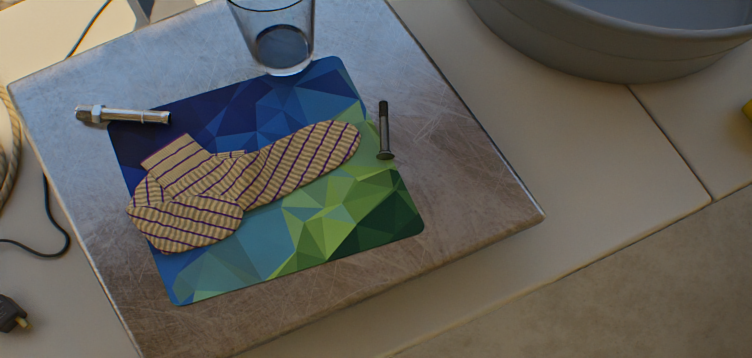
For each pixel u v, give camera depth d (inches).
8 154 38.54
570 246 37.07
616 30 32.39
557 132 38.99
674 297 65.49
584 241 37.15
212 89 36.02
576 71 39.29
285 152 34.73
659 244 67.05
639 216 37.57
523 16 36.22
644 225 37.42
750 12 40.77
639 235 37.30
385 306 36.13
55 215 37.49
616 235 37.25
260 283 33.08
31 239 37.07
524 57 40.37
